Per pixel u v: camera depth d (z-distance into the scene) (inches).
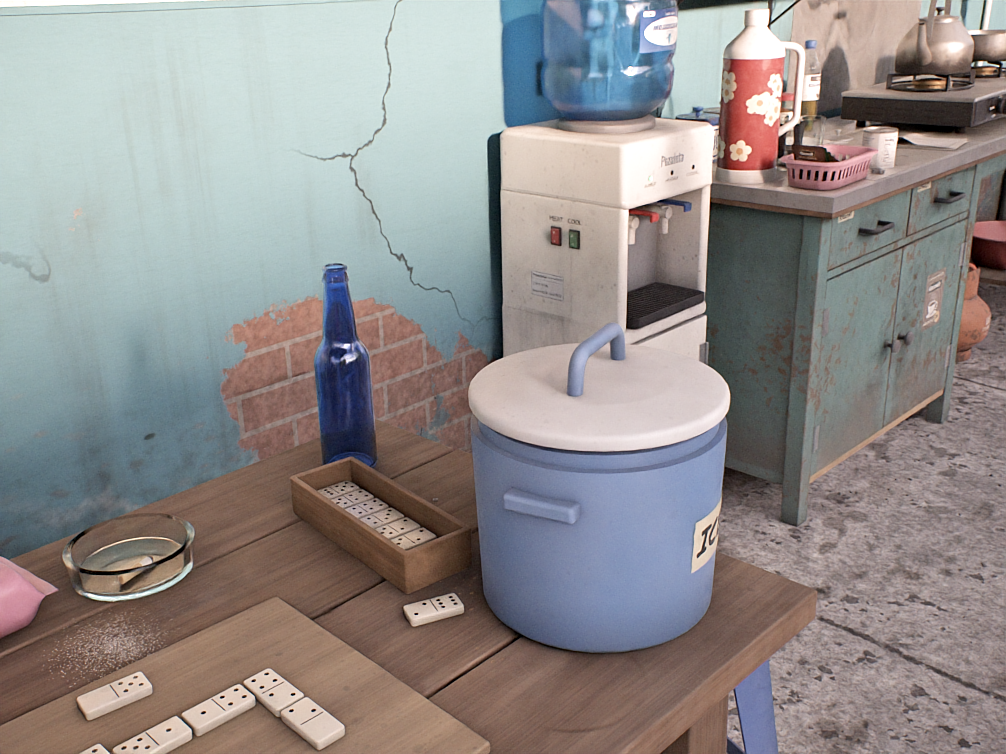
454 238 90.64
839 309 97.06
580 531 32.56
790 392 97.28
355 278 83.77
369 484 43.81
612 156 81.77
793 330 95.71
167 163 70.28
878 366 106.09
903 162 101.72
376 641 35.35
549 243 88.51
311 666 33.62
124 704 32.17
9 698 33.42
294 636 35.13
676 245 93.60
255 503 44.62
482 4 87.06
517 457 32.86
